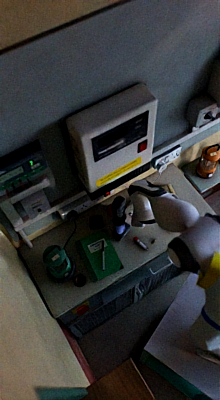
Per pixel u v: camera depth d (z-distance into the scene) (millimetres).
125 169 1405
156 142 1602
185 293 1611
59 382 889
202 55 1289
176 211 1135
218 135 1960
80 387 1232
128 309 2371
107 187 1448
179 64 1257
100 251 1662
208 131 1807
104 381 1376
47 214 1512
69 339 1848
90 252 1661
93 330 2315
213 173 1951
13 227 1453
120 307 2196
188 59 1263
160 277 2164
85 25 920
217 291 1073
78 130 1107
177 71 1282
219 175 1981
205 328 1173
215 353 1425
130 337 2290
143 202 1433
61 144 1243
